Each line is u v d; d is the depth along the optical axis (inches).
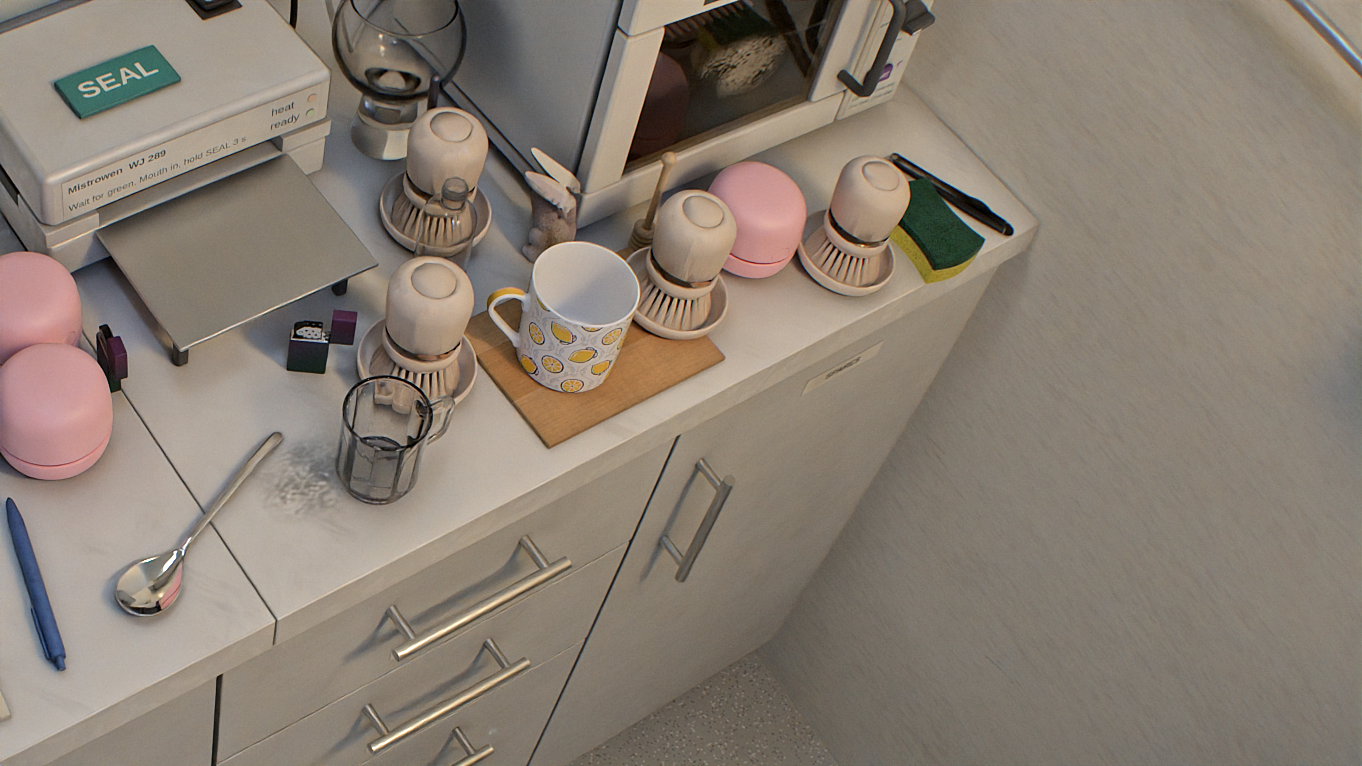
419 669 54.97
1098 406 55.75
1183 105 45.77
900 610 72.55
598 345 46.76
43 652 44.16
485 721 63.98
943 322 57.28
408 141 48.93
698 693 84.31
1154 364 52.19
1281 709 52.29
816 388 54.94
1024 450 60.60
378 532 46.46
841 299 51.73
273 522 46.45
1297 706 51.44
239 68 48.43
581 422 48.43
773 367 50.44
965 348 61.30
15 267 46.62
